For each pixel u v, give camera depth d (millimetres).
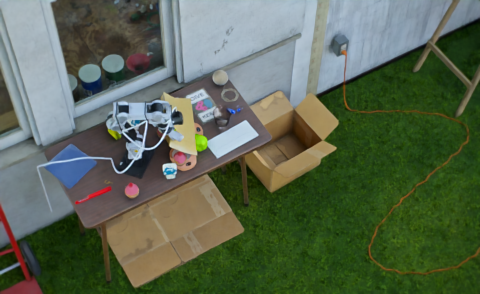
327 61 4981
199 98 4221
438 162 4902
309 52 4746
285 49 4604
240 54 4385
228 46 4279
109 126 3730
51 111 3923
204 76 4346
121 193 3896
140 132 4098
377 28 4994
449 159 4922
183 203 4711
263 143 4070
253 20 4231
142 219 4652
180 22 3948
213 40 4178
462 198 4768
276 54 4594
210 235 4597
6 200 4271
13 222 4442
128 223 4639
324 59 4949
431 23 5299
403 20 5083
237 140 4068
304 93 5046
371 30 4976
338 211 4708
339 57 5019
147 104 3703
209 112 4171
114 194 3892
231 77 4527
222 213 4678
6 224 3944
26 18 3422
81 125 4154
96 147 4043
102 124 4122
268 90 4818
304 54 4734
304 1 4342
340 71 5135
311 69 4937
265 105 4808
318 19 4598
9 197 4266
